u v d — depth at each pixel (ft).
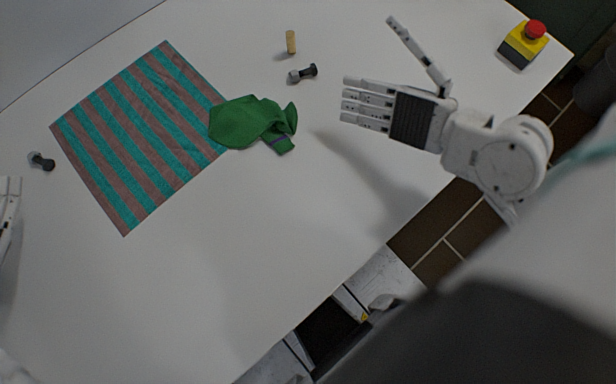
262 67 2.128
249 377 2.490
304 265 1.695
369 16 2.302
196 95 2.042
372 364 0.333
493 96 2.084
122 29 2.242
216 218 1.774
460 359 0.242
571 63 4.461
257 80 2.092
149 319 1.585
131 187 1.823
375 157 1.917
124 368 1.498
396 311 0.410
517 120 1.296
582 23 4.001
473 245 4.127
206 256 1.702
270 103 1.923
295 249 1.723
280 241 1.736
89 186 1.820
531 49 2.012
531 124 1.257
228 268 1.683
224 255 1.706
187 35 2.219
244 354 1.542
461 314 0.282
